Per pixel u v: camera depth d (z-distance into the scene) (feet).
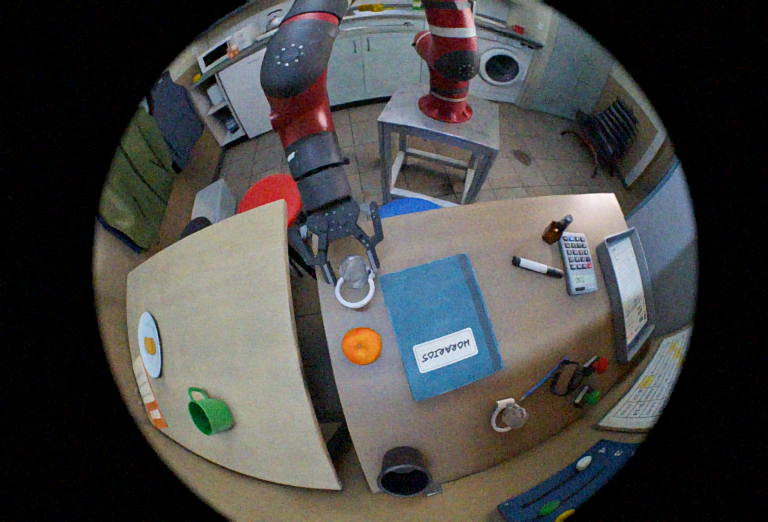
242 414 1.161
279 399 1.222
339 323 1.376
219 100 3.395
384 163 3.264
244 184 4.587
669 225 0.889
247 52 2.301
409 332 1.306
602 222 1.614
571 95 4.454
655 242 1.219
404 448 1.106
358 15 2.472
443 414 1.216
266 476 0.992
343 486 1.139
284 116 0.844
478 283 1.448
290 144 0.977
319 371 3.513
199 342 1.295
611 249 1.469
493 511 0.542
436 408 1.229
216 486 0.554
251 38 2.225
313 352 3.602
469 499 0.758
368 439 1.165
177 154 2.468
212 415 0.921
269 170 4.674
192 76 2.032
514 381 1.263
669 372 0.387
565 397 1.196
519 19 2.544
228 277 1.449
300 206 2.768
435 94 2.252
